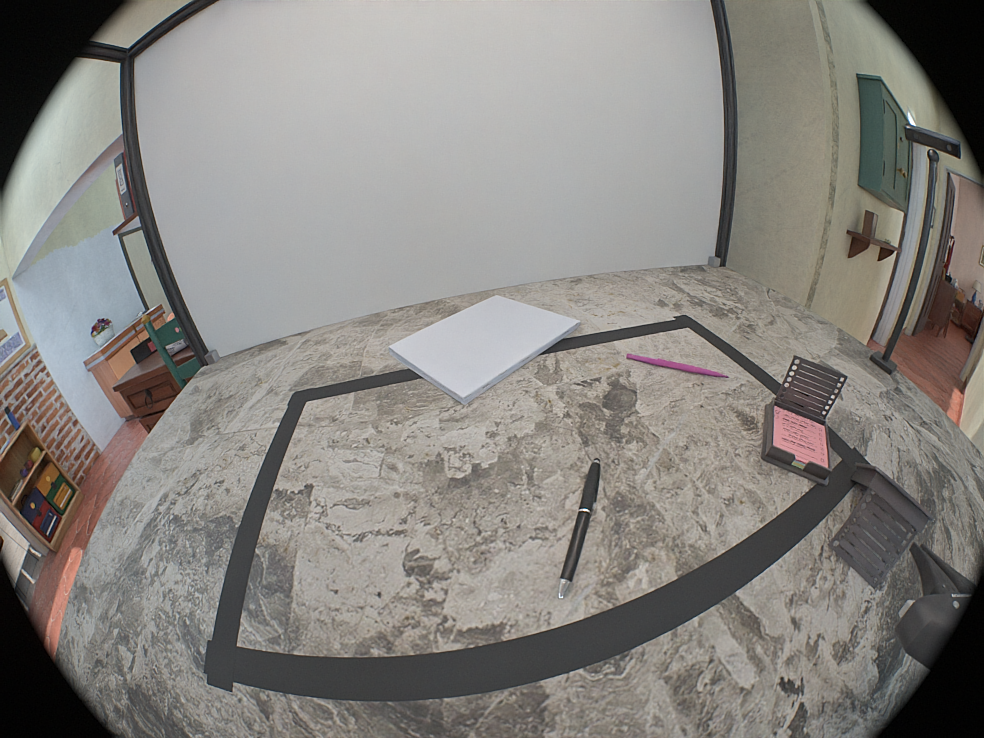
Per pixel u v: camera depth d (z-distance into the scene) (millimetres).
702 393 345
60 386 958
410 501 274
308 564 218
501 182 574
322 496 282
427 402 394
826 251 717
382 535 245
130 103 191
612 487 263
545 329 493
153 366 710
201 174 390
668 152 578
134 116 220
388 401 404
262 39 269
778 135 636
